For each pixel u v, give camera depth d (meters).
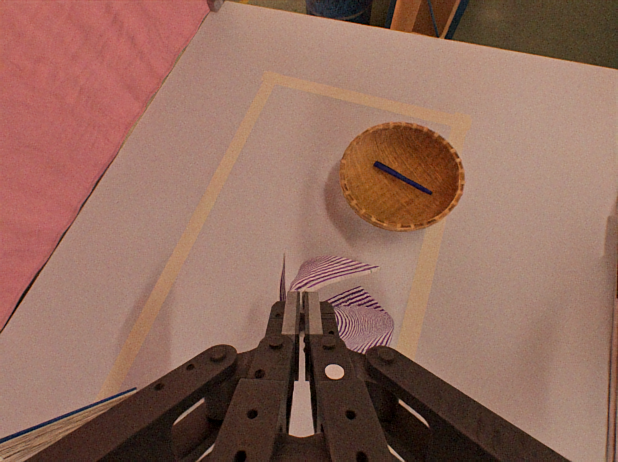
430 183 0.559
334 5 1.572
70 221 0.612
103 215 0.616
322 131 0.641
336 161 0.613
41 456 0.054
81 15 0.515
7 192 0.487
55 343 0.533
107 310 0.546
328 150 0.624
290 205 0.587
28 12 0.444
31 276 0.575
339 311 0.202
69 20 0.496
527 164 0.574
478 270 0.514
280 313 0.117
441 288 0.509
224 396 0.080
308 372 0.101
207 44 0.765
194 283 0.549
